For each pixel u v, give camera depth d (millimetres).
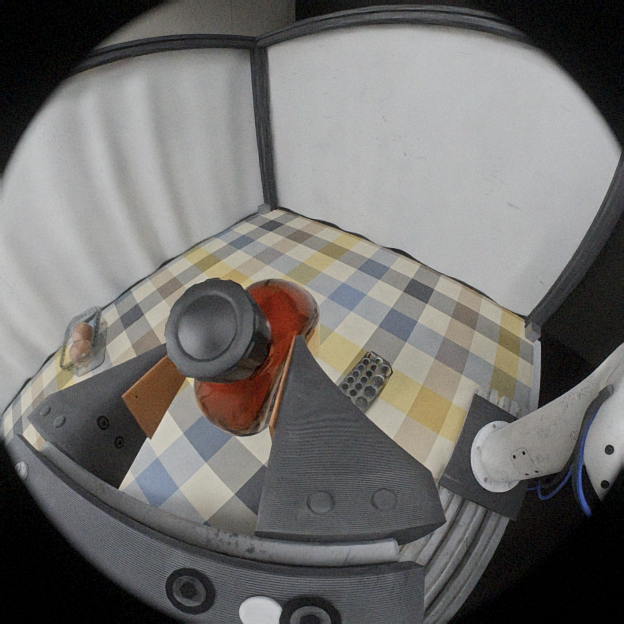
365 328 495
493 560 488
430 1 488
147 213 550
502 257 481
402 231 664
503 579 366
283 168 791
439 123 386
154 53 251
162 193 543
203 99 459
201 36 277
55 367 371
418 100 373
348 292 571
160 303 546
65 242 358
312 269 634
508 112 262
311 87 491
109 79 218
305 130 611
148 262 611
